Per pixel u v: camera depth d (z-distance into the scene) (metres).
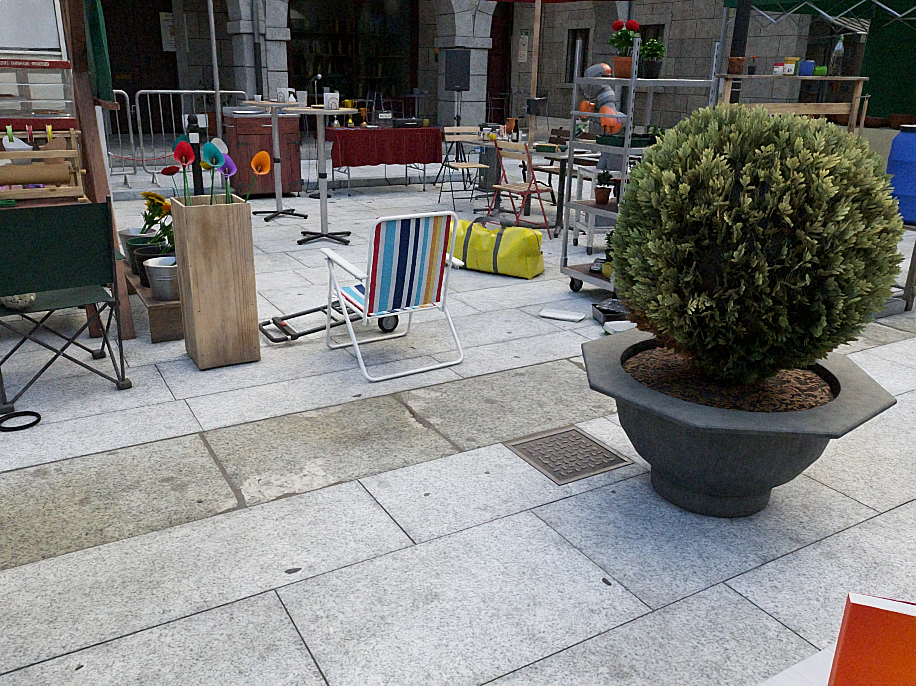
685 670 1.914
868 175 2.110
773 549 2.411
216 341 3.700
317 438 3.069
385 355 3.970
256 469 2.822
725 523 2.545
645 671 1.907
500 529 2.483
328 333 3.970
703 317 2.283
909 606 0.653
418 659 1.929
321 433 3.111
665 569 2.301
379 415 3.284
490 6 12.556
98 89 4.222
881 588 2.239
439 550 2.368
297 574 2.242
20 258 3.072
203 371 3.711
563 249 5.099
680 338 2.352
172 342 4.089
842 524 2.555
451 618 2.076
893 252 2.176
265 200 8.482
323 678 1.869
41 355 3.868
